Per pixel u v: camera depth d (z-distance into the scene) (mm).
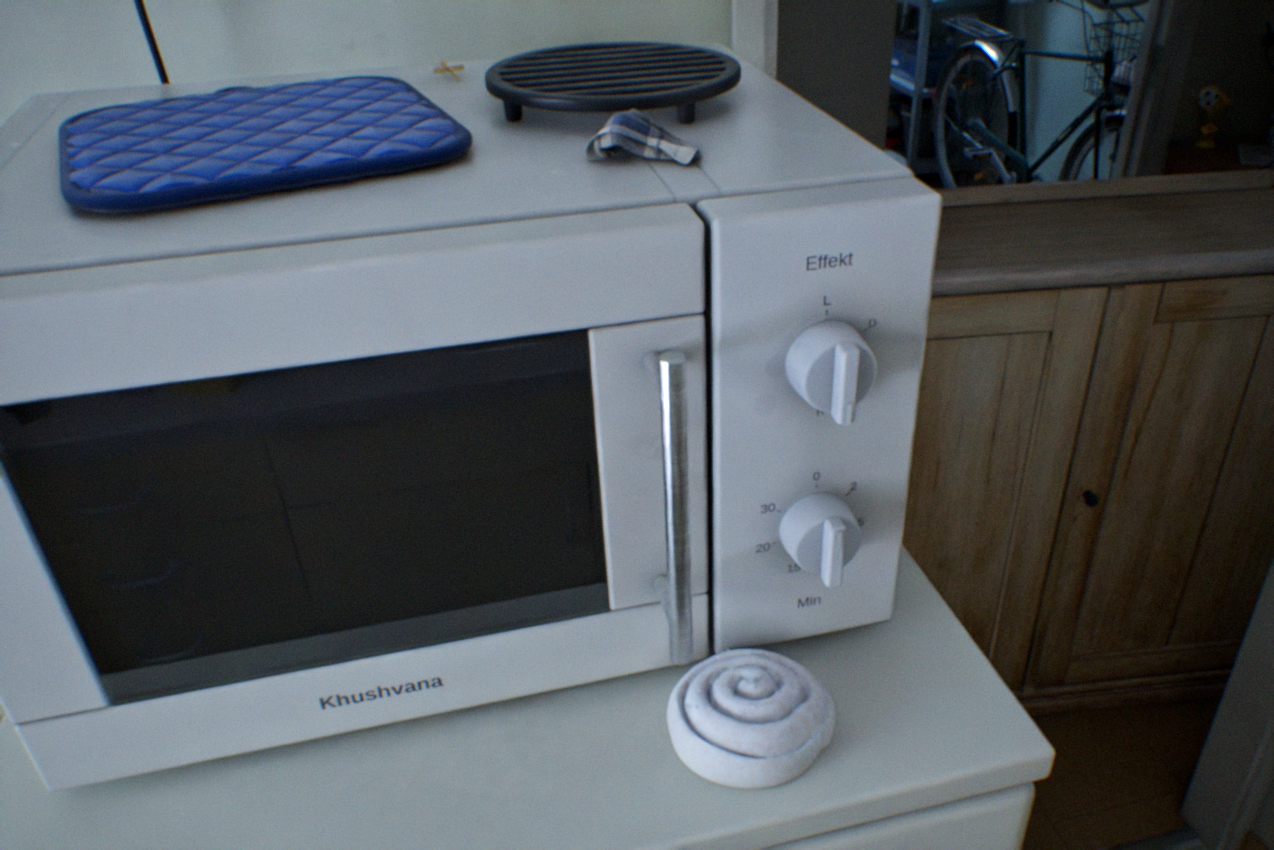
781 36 2445
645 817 520
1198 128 3012
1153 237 1896
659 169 505
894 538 579
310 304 423
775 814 520
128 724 510
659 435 502
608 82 580
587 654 565
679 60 631
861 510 562
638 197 472
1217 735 1880
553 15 871
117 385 420
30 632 469
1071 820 2020
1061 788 2085
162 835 516
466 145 522
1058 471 1924
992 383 1810
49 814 528
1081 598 2110
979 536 1997
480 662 548
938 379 1792
